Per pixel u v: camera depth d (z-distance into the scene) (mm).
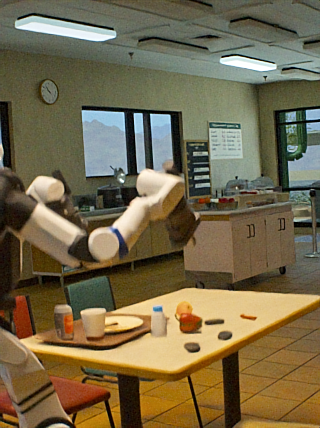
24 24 6368
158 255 10415
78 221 2321
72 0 5968
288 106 12703
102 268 9376
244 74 11515
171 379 1921
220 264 6950
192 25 7263
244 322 2487
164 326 2351
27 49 8096
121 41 8023
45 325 5989
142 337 2354
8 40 7479
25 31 7002
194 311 2743
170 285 7770
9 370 1732
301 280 7531
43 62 8497
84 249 1572
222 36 8035
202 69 10689
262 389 3893
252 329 2369
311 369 4205
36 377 1779
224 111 12030
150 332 2422
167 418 3519
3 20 6515
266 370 4259
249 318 2519
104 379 2976
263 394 3800
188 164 10362
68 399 2606
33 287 8177
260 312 2641
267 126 13023
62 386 2780
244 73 11403
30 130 8322
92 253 1572
